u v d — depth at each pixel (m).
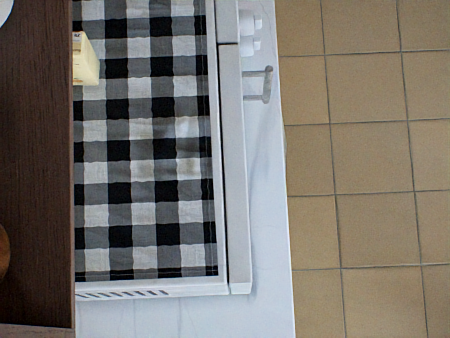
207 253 1.120
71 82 0.828
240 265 1.119
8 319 0.772
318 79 2.357
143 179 1.141
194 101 1.163
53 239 0.787
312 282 2.242
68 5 0.835
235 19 1.190
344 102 2.343
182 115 1.159
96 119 1.159
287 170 2.305
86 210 1.134
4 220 0.791
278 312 1.360
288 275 1.372
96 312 1.363
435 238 2.263
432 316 2.221
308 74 2.361
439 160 2.306
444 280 2.240
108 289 1.117
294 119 2.335
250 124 1.425
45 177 0.799
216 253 1.120
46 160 0.803
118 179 1.142
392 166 2.304
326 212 2.280
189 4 1.192
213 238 1.124
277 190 1.401
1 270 0.763
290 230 2.271
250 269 1.118
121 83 1.170
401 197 2.286
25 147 0.805
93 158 1.148
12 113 0.812
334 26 2.389
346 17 2.394
